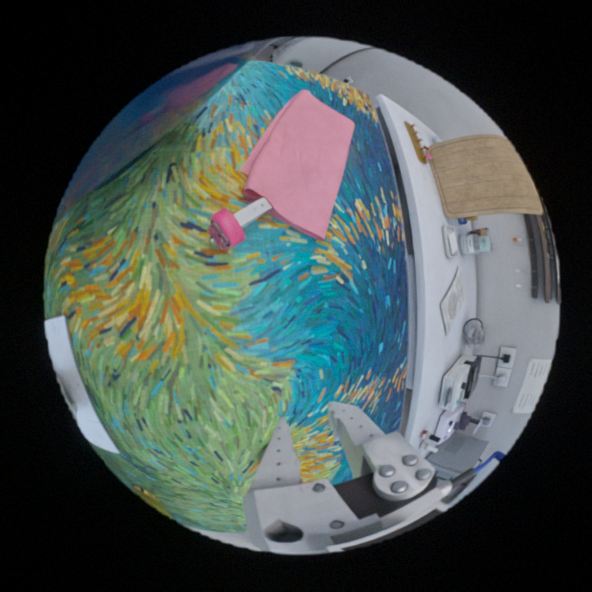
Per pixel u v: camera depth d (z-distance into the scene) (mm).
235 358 199
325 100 236
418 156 420
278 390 222
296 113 201
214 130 170
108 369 134
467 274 585
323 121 226
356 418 104
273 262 214
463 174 381
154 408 157
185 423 172
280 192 201
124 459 120
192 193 170
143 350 155
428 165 454
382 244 292
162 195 156
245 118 185
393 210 305
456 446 566
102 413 120
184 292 174
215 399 189
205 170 173
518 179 217
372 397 300
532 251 385
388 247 299
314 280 238
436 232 455
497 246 549
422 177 430
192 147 163
